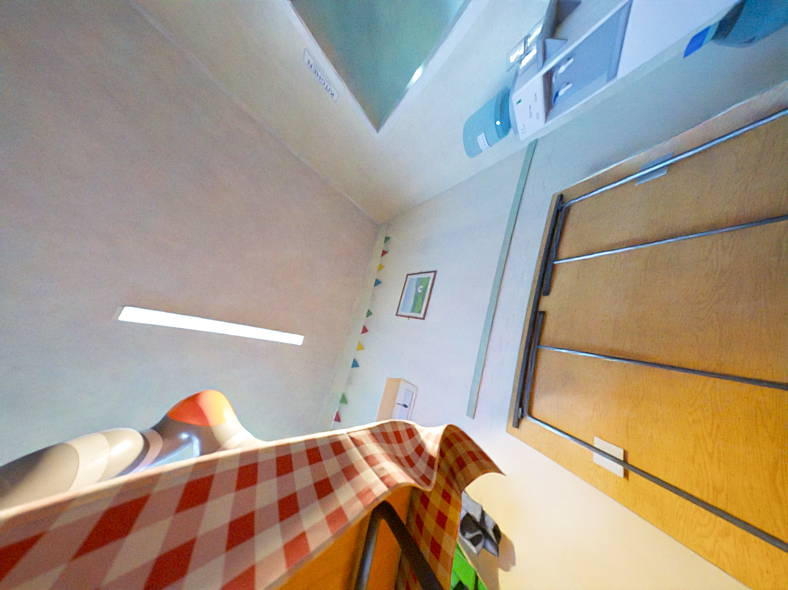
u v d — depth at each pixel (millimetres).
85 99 1570
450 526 451
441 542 437
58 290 1535
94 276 1604
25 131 1463
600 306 995
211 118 1930
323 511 235
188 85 1844
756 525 665
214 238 1980
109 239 1628
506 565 1069
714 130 943
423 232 2374
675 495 745
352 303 3139
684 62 1185
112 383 1703
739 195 834
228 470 247
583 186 1241
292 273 2483
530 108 1210
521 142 1661
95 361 1645
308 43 1475
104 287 1631
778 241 754
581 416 941
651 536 828
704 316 789
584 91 1164
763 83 998
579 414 947
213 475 237
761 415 686
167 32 1765
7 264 1445
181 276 1861
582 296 1062
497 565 1092
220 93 1966
